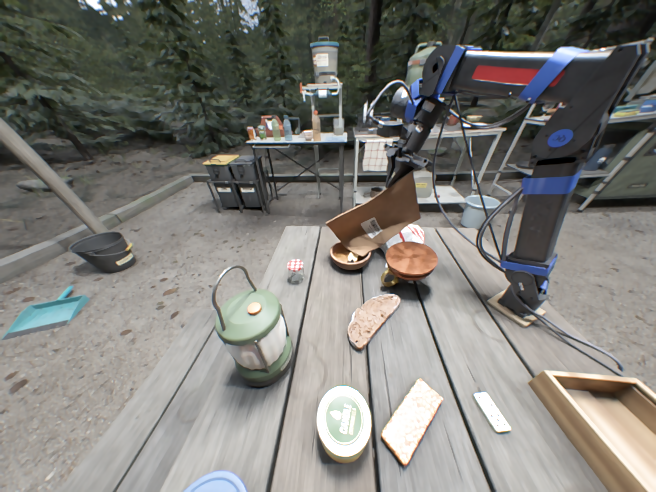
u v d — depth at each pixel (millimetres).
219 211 2648
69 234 2102
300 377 417
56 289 1688
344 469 322
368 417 327
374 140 1955
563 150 348
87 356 1263
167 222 2485
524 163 2514
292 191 3175
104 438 620
